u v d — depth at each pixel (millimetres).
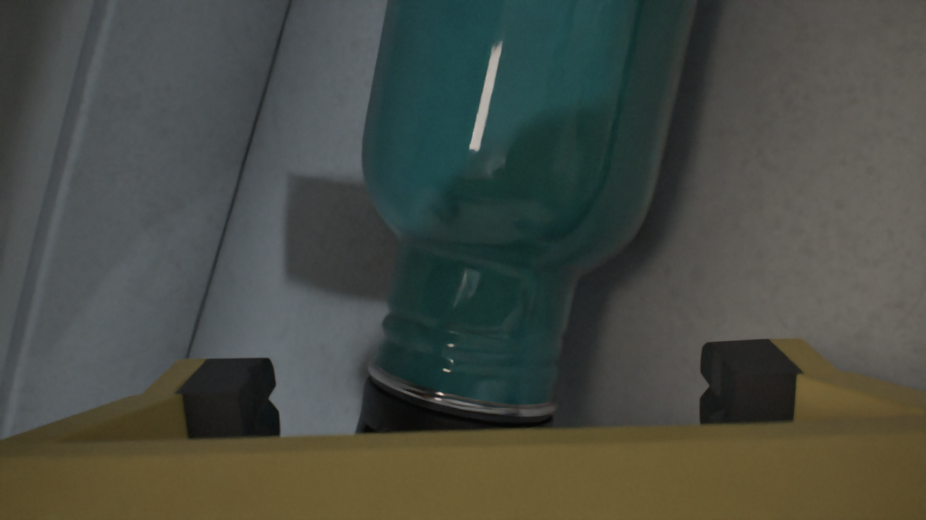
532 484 65
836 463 65
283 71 308
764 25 192
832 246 179
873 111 175
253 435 120
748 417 108
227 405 112
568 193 160
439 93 161
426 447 72
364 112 278
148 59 273
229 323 317
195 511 64
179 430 111
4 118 260
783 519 58
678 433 73
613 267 212
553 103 156
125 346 308
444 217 165
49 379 289
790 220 185
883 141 173
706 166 199
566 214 161
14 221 275
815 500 60
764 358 113
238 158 314
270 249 305
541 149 157
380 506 63
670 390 200
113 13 259
